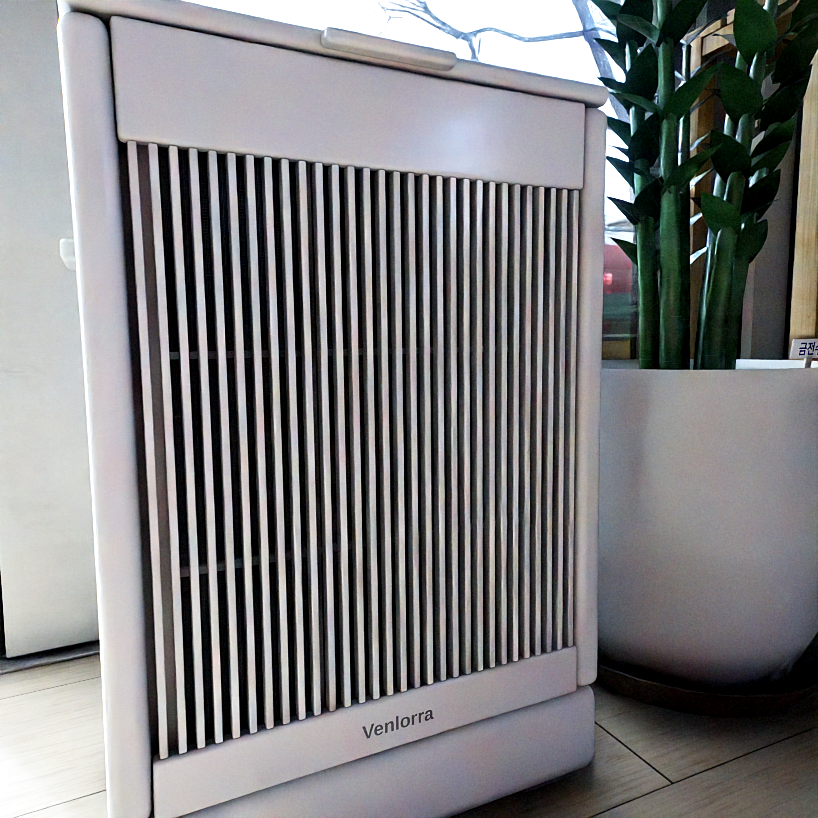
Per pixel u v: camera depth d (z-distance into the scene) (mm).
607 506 570
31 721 571
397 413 385
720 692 572
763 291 1109
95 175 305
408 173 375
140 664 334
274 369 350
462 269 397
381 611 409
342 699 389
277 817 373
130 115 310
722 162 573
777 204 1104
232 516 348
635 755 511
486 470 420
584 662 465
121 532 324
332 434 395
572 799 463
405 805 409
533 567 442
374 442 380
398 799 407
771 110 587
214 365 352
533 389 431
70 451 675
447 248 394
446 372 404
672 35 549
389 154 367
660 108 568
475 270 401
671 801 462
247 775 363
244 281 354
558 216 427
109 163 308
